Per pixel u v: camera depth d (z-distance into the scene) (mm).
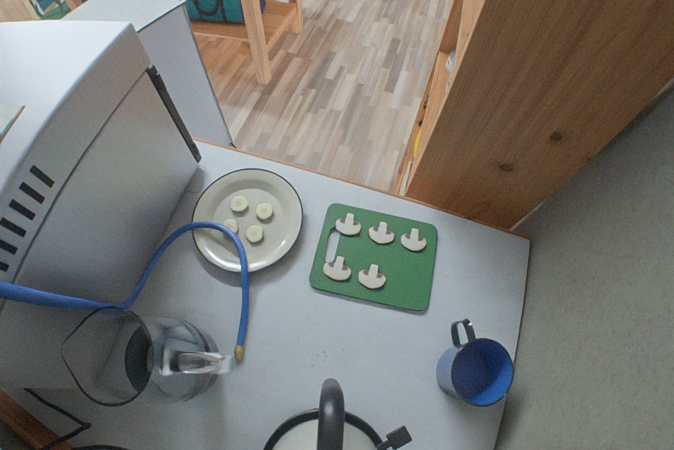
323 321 506
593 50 275
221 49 2044
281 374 473
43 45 320
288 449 329
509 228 644
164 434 430
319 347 490
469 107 417
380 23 2167
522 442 372
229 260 529
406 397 461
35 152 265
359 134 1762
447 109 435
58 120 281
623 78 282
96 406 438
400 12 2235
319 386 468
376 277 522
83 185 344
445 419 447
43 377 327
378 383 470
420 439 436
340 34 2104
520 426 394
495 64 344
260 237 548
